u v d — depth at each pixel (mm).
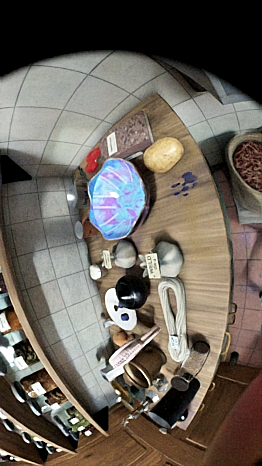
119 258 396
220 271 236
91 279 712
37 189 497
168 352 438
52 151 346
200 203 220
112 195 380
